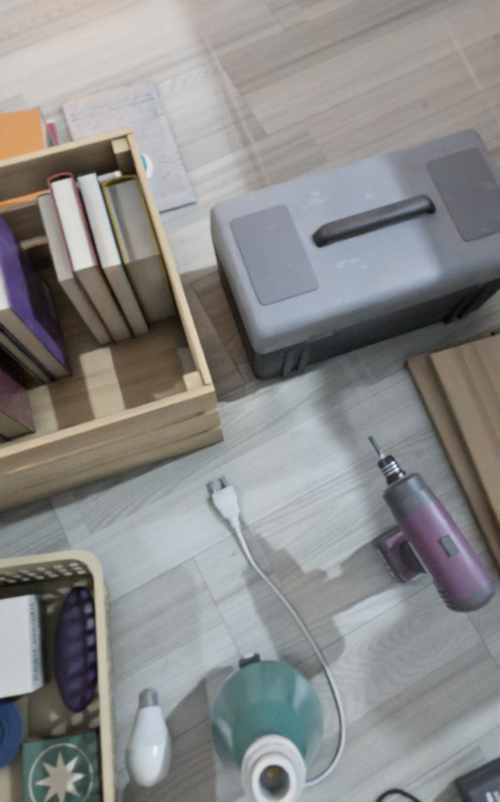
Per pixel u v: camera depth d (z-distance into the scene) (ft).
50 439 1.880
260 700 1.938
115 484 2.614
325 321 2.265
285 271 2.259
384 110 3.215
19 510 2.575
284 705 1.924
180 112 3.191
